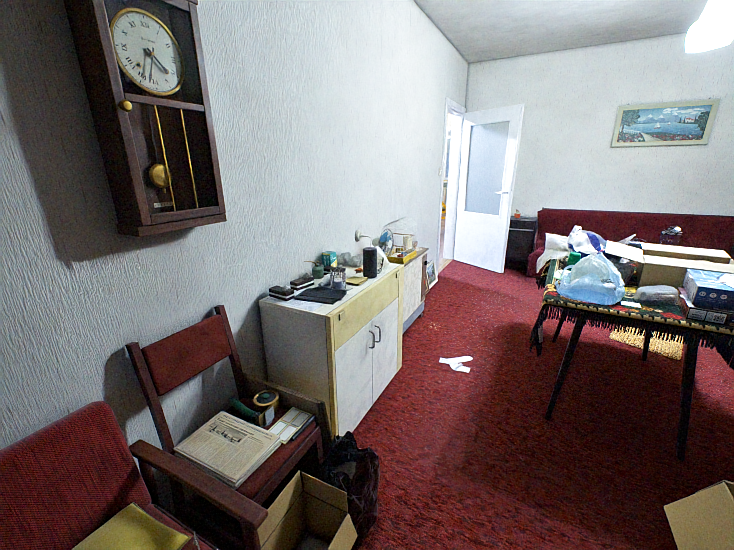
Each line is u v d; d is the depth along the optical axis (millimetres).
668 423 1895
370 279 1849
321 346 1479
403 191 3029
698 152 3620
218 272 1386
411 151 3066
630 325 1621
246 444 1153
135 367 1100
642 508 1435
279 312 1541
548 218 4289
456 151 4697
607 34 3432
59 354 949
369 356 1822
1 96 782
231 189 1385
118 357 1089
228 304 1455
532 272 3926
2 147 795
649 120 3722
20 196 834
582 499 1476
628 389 2181
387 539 1329
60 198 903
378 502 1475
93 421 937
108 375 1070
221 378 1477
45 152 864
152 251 1137
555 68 3974
